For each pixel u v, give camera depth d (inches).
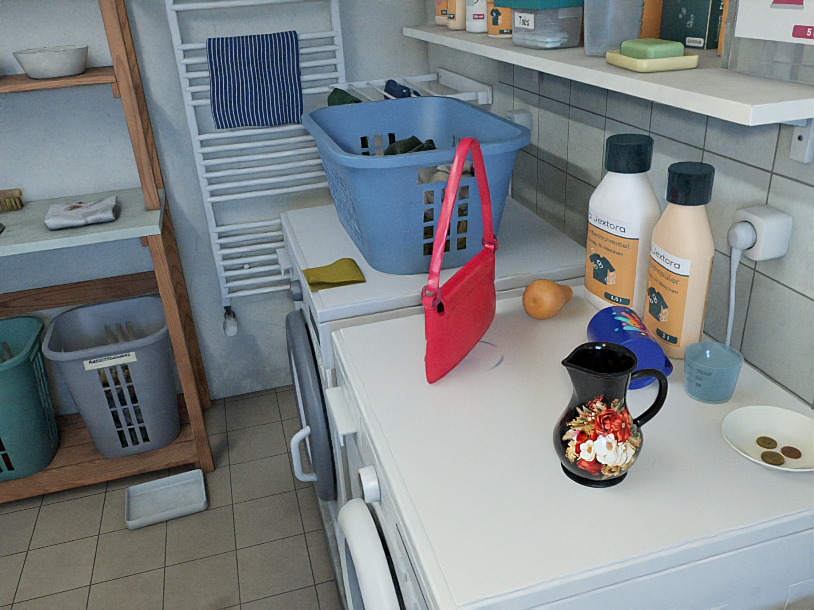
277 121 89.29
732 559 28.86
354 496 50.89
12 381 82.45
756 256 38.34
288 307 104.70
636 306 44.04
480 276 41.51
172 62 86.75
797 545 29.69
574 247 56.30
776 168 38.16
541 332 43.93
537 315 44.59
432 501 30.75
